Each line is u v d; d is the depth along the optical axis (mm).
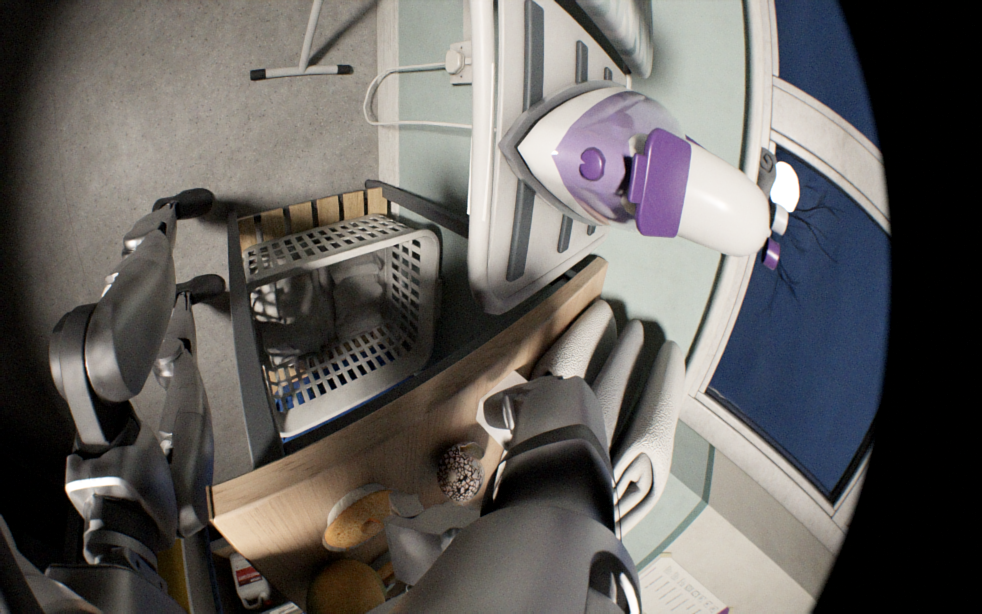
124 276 235
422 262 851
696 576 201
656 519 332
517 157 115
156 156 609
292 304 800
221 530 128
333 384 964
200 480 312
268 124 783
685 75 221
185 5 502
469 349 313
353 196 888
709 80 187
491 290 155
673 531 288
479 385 235
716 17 136
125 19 402
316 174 928
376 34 864
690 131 242
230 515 129
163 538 185
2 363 292
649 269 354
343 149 952
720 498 216
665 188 78
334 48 809
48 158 362
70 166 427
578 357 286
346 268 913
